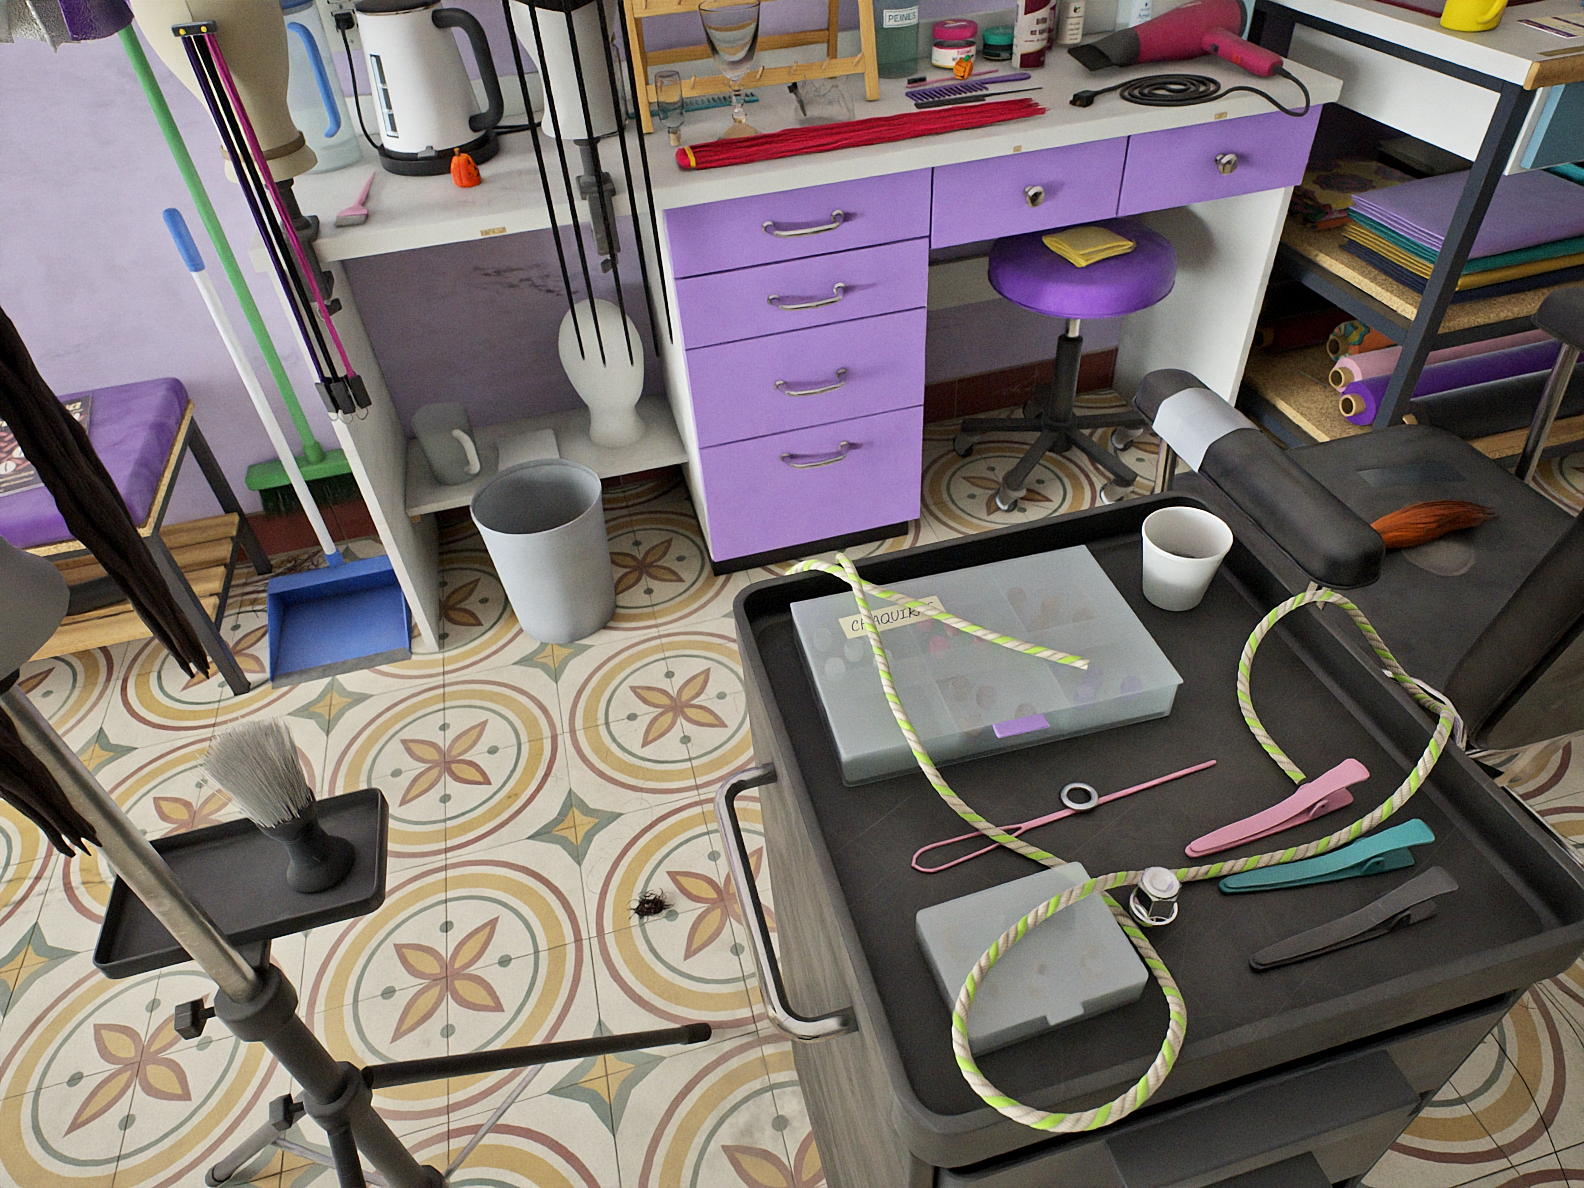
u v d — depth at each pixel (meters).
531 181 1.489
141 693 1.877
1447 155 2.026
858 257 1.609
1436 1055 0.562
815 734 0.647
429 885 1.532
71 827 0.478
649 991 1.387
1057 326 2.323
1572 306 1.233
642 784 1.651
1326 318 2.213
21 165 1.613
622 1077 1.302
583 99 1.266
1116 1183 0.559
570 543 1.755
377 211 1.433
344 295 1.785
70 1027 1.399
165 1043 1.373
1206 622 0.702
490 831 1.600
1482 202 1.538
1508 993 0.545
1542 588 0.813
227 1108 1.304
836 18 1.709
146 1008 1.413
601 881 1.520
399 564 1.769
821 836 0.553
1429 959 0.514
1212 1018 0.498
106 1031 1.391
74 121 1.594
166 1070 1.345
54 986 1.446
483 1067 0.984
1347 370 2.061
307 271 1.305
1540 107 1.452
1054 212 1.650
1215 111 1.588
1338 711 0.637
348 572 1.984
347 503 2.057
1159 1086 0.464
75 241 1.699
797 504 1.893
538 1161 1.234
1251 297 1.902
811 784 0.617
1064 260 1.834
